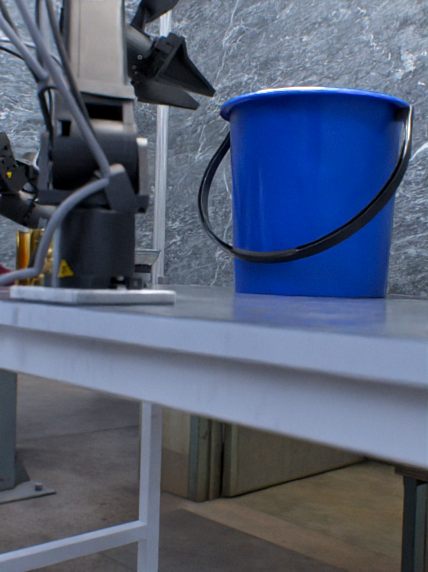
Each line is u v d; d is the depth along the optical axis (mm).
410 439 313
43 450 3305
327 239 933
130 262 558
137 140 582
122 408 4389
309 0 1451
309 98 955
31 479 2841
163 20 1747
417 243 1273
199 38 1684
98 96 579
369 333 323
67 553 1589
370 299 909
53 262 554
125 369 459
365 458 3318
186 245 1710
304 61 1459
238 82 1592
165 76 928
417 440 310
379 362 312
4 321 551
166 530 2308
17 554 1524
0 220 1504
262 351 361
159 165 1753
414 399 312
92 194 548
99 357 479
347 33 1384
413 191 1280
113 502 2589
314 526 2402
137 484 2819
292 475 2906
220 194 1629
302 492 2779
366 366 317
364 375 318
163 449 2750
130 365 455
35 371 537
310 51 1448
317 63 1435
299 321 397
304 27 1460
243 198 1020
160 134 1751
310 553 2167
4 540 2194
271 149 978
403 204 1294
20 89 1523
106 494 2680
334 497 2728
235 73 1599
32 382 5294
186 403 417
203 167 1670
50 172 1236
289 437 2884
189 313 444
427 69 1262
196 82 963
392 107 995
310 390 352
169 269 1754
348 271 977
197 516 2452
